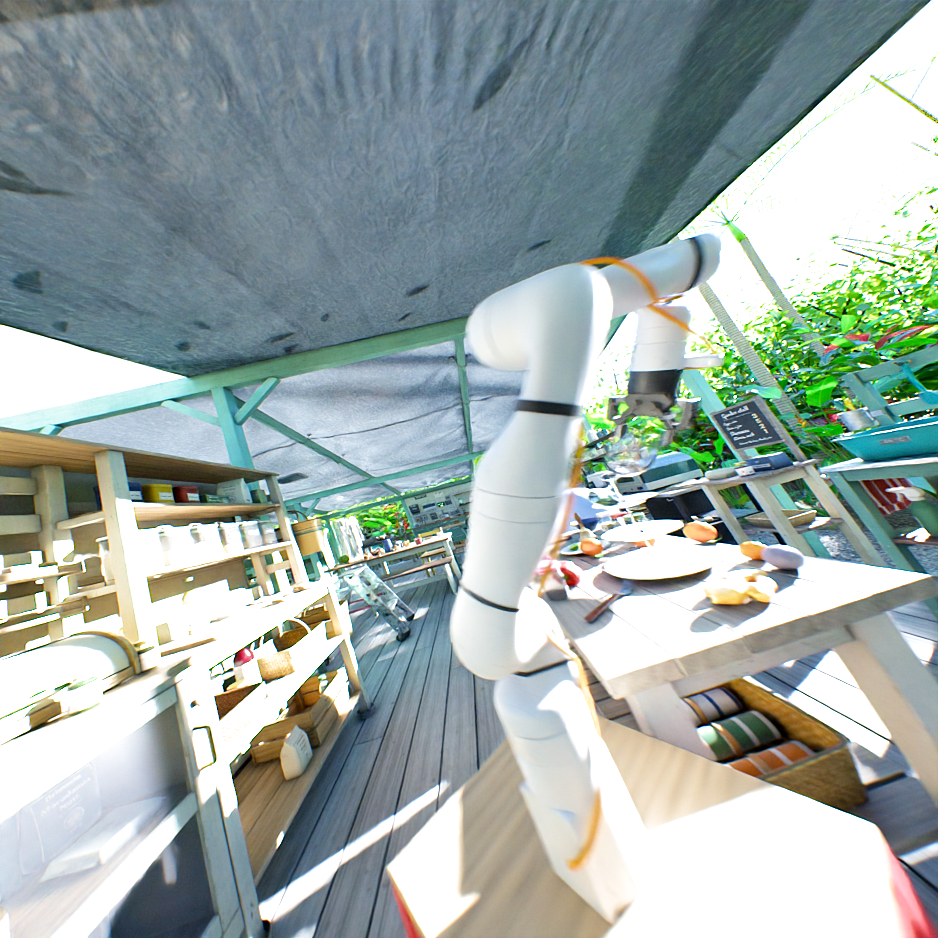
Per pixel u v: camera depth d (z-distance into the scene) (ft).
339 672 4.964
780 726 2.304
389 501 24.332
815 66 3.305
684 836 0.962
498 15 2.205
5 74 1.936
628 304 1.075
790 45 3.021
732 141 4.044
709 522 6.752
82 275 3.538
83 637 2.500
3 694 1.891
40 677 2.063
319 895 2.635
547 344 0.718
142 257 3.507
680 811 1.030
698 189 4.884
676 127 3.601
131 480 4.329
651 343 1.422
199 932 2.098
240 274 4.185
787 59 3.157
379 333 7.179
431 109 2.719
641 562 2.709
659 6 2.403
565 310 0.701
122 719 2.168
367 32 2.140
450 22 2.181
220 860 2.350
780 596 1.660
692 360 1.441
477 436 16.322
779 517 5.218
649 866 0.903
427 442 14.803
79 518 3.092
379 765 3.900
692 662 1.392
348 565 11.744
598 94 2.951
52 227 2.927
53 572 2.755
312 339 6.653
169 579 4.267
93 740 1.993
